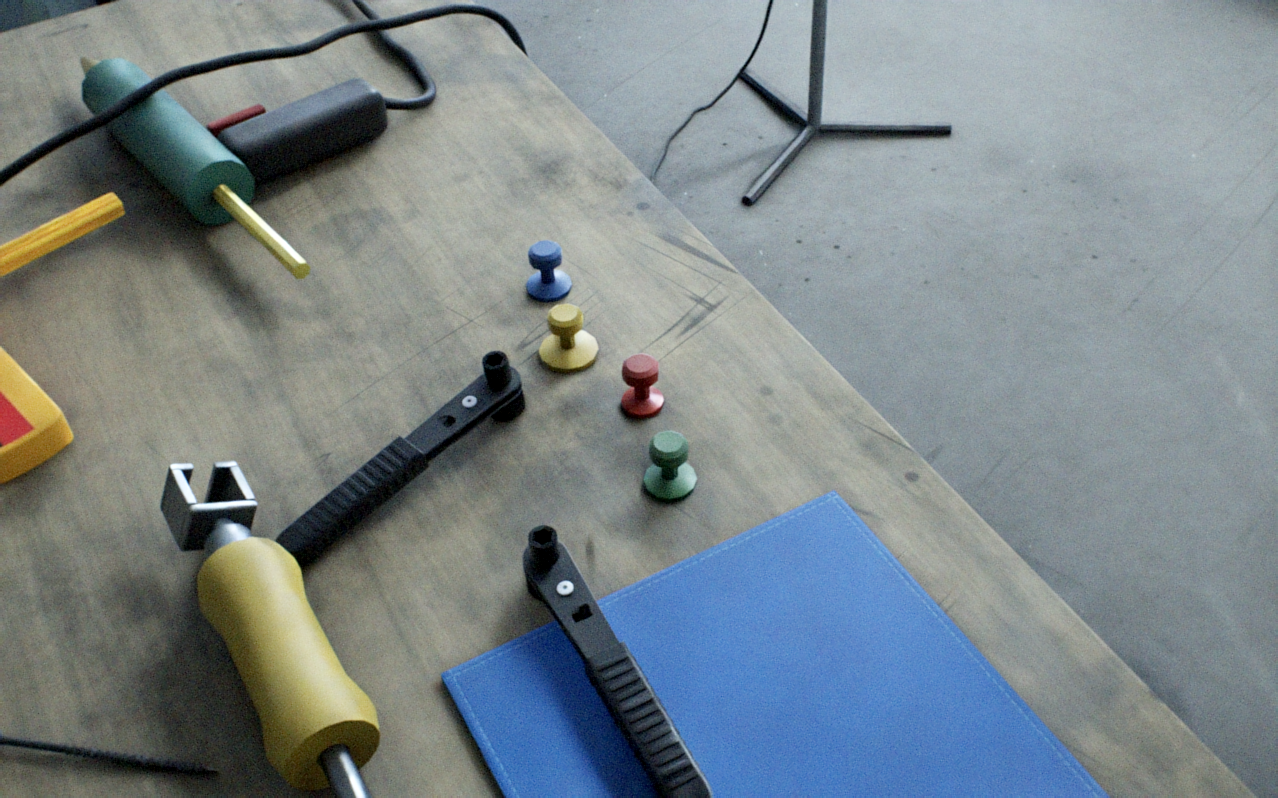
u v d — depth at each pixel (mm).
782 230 2219
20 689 591
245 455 686
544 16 2761
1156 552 1711
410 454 652
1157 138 2353
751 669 576
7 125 920
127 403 718
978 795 529
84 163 883
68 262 808
